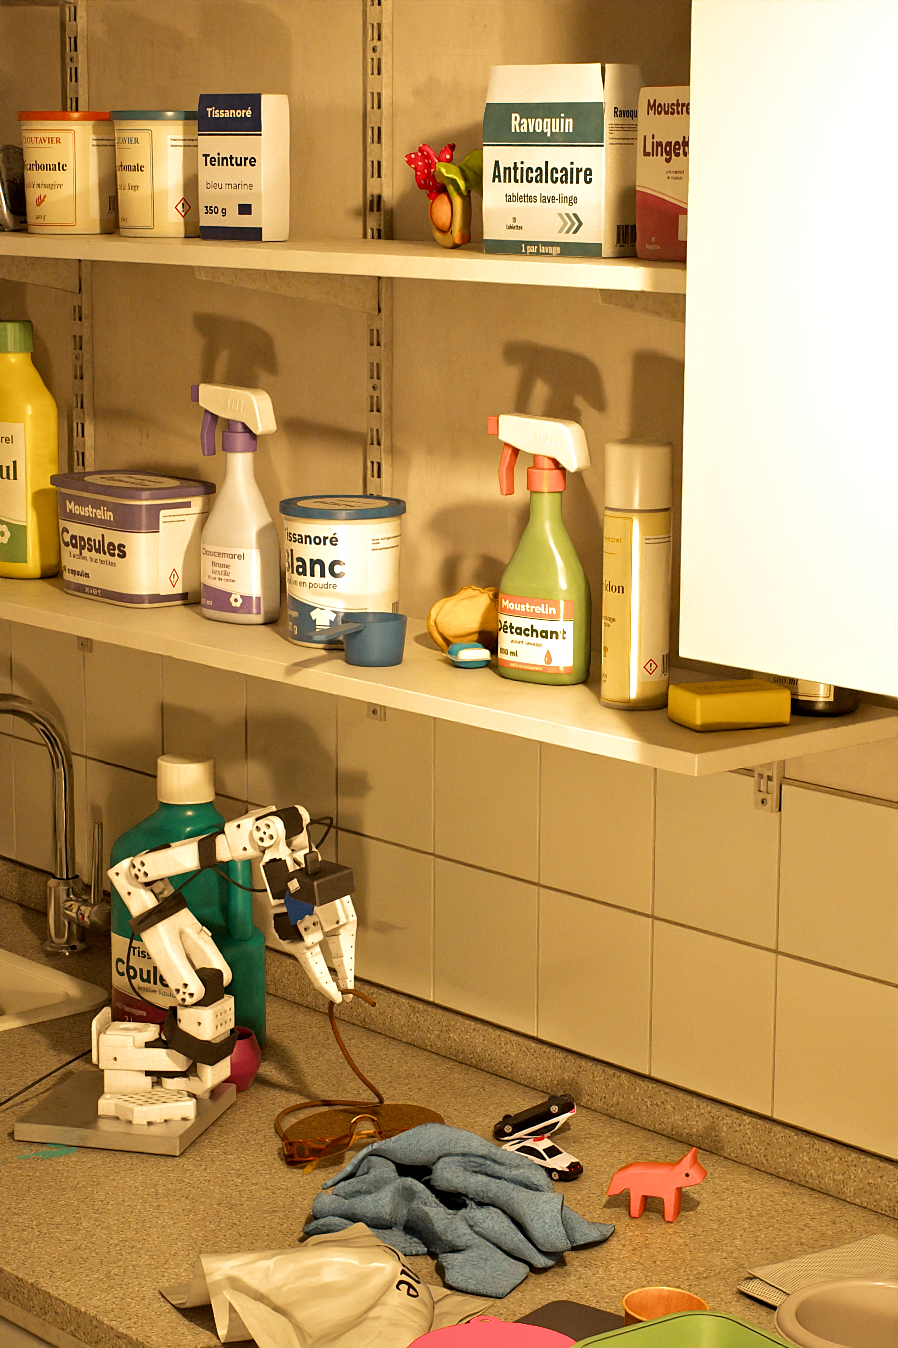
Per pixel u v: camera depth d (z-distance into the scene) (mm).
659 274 2137
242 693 3020
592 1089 2669
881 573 1897
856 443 1900
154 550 2821
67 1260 2308
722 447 1992
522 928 2728
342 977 2543
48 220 2859
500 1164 2358
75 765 3277
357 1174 2401
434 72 2694
